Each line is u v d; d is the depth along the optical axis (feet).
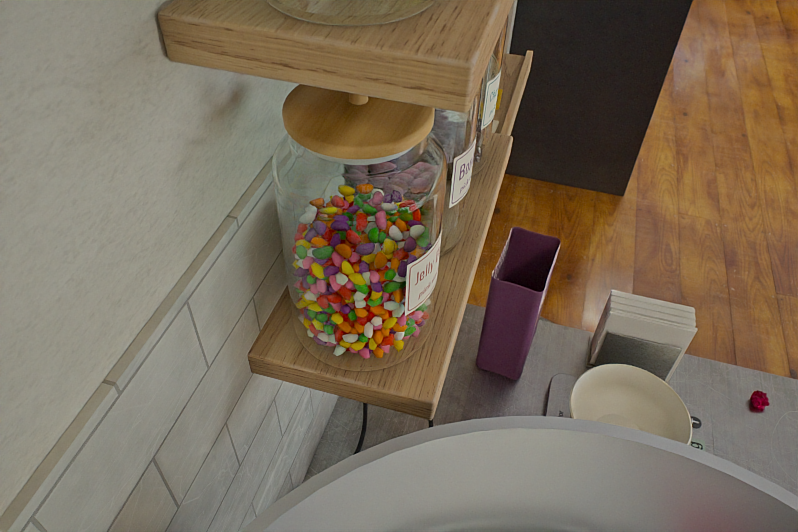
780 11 13.504
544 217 8.516
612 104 7.998
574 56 7.716
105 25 0.976
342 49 1.019
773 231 8.433
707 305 7.462
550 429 1.405
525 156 8.879
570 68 7.833
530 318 2.683
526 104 8.332
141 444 1.302
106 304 1.130
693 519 1.483
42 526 1.051
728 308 7.437
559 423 1.412
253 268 1.659
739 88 11.123
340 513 1.412
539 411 2.891
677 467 1.397
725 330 7.198
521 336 2.780
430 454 1.415
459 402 2.914
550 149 8.690
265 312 1.808
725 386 3.015
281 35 1.034
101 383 1.164
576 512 1.641
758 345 7.056
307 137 1.266
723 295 7.583
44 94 0.889
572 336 3.207
